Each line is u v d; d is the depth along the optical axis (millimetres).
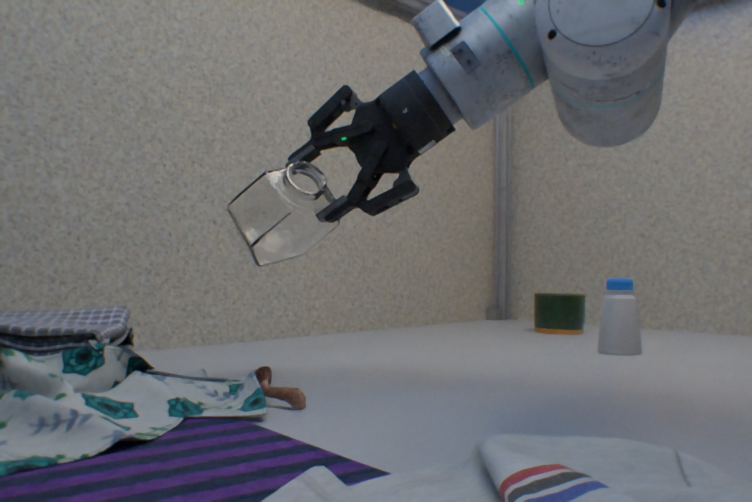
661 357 1038
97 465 455
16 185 935
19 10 939
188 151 1119
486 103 718
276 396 657
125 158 1044
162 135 1087
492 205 1717
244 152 1196
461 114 742
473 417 625
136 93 1057
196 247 1129
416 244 1514
